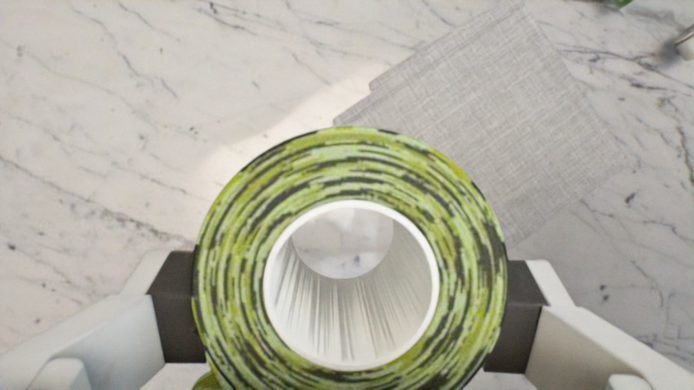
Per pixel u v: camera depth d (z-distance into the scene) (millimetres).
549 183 415
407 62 411
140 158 392
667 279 427
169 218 393
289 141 82
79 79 390
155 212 392
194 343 98
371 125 407
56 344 79
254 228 84
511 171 414
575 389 88
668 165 431
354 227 405
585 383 86
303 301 108
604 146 417
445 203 84
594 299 421
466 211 84
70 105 389
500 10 418
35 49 388
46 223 384
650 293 425
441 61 412
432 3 417
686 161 432
